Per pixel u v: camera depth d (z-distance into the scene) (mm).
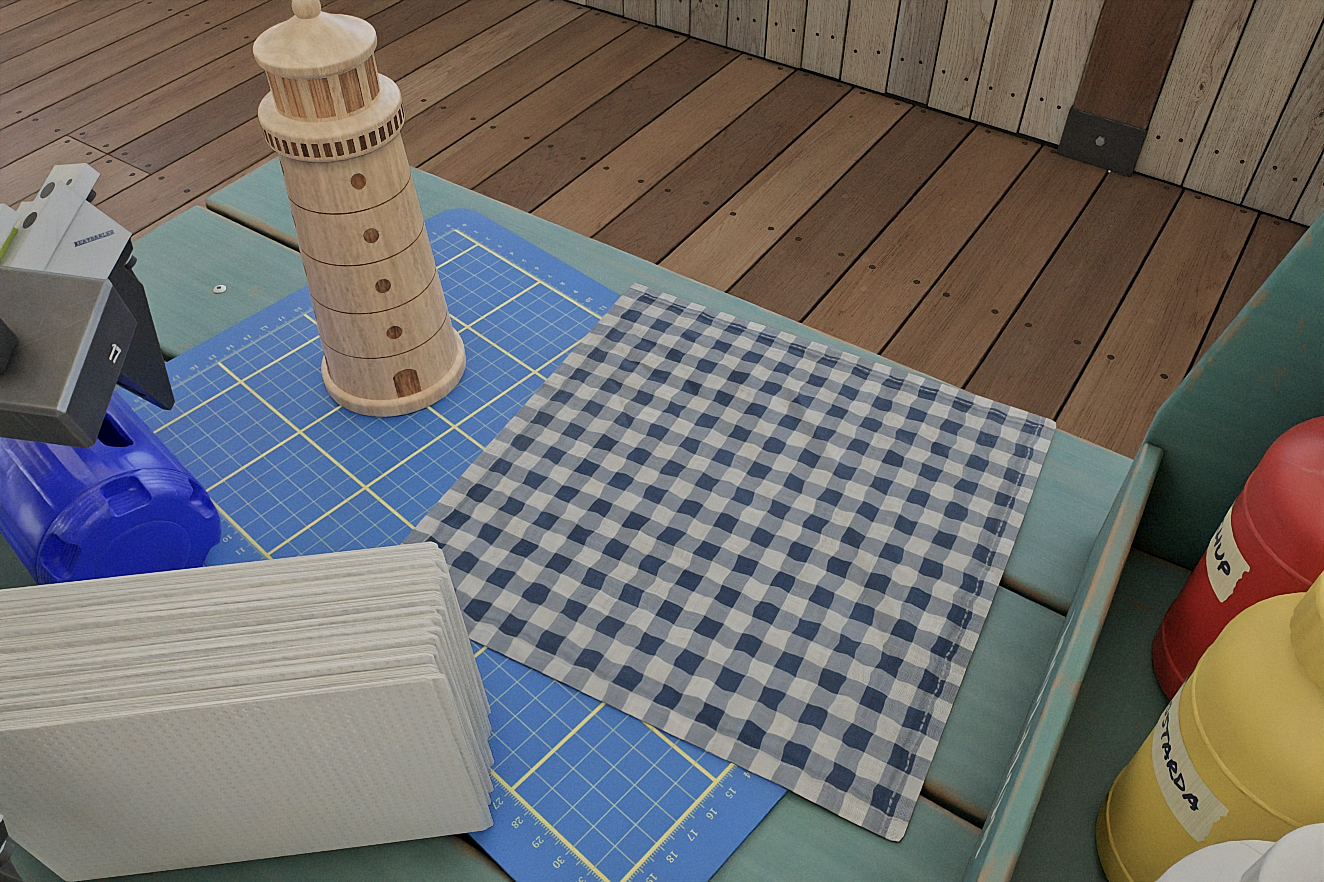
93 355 274
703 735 368
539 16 2457
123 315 288
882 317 1687
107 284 278
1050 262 1791
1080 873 329
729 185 1953
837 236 1840
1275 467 305
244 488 450
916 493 446
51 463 373
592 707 377
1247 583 318
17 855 340
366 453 464
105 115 2151
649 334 518
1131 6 1790
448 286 547
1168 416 371
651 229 1855
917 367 1604
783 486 449
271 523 436
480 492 447
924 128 2099
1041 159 2020
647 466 457
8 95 2211
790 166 1999
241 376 499
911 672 386
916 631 398
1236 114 1812
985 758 366
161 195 1936
